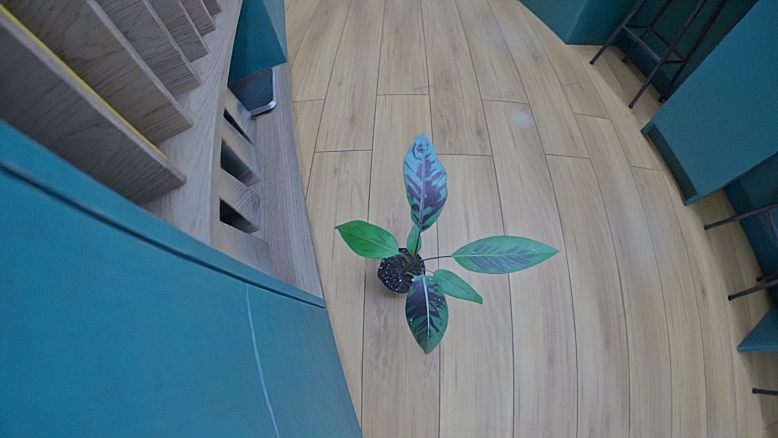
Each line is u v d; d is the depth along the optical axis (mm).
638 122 871
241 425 169
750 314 583
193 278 178
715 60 448
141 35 193
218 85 285
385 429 569
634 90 941
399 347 636
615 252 694
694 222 717
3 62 64
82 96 110
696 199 680
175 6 231
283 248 601
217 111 273
